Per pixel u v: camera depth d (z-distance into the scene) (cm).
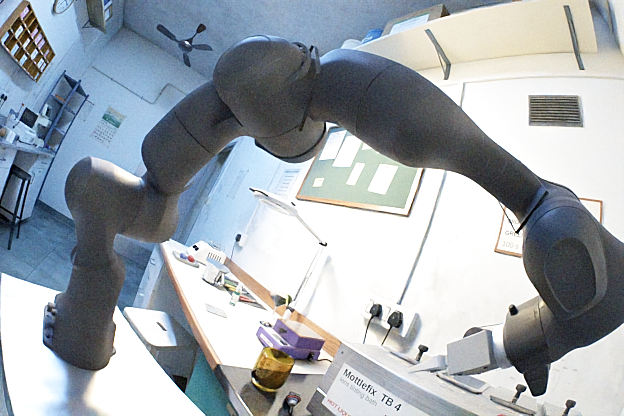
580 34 48.6
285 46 26.4
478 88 96.8
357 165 133.8
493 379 50.8
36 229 191.0
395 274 92.8
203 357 60.2
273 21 217.8
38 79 140.4
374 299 90.6
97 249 34.0
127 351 46.6
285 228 157.2
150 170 36.3
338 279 111.3
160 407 35.6
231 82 26.2
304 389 56.0
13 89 111.9
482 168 29.1
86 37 199.1
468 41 95.0
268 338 74.3
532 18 61.2
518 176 26.4
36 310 33.2
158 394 39.1
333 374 45.0
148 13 244.1
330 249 123.0
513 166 26.6
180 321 139.1
